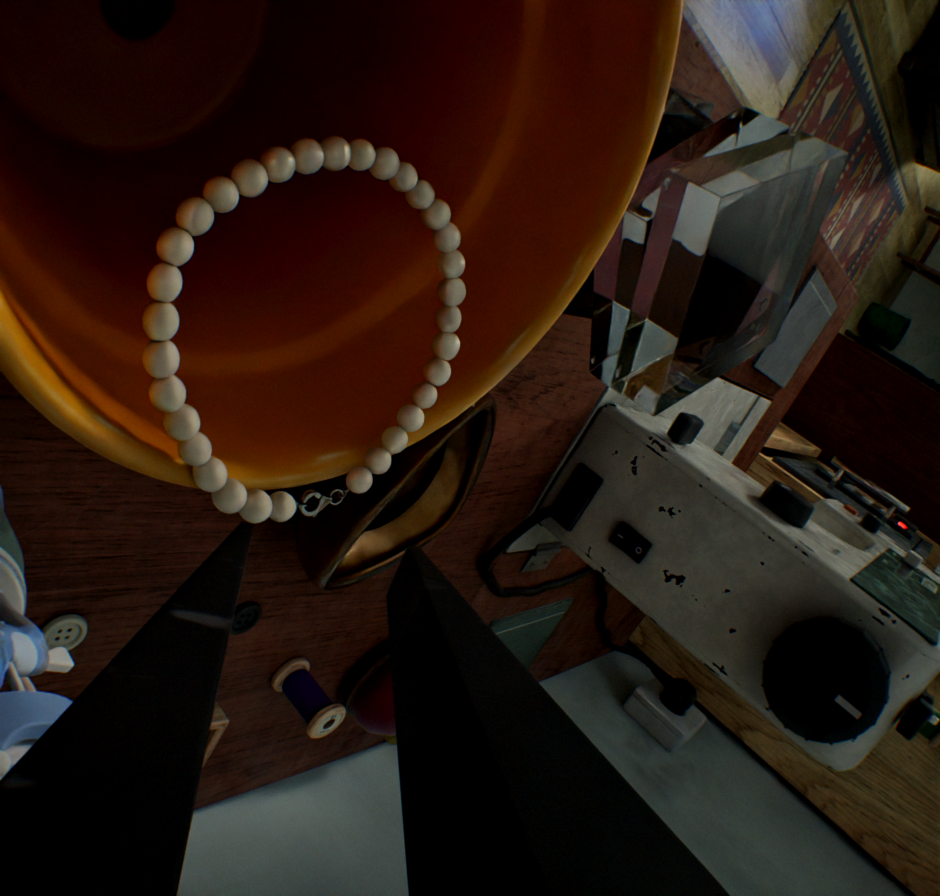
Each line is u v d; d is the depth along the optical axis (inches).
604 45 6.12
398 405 6.58
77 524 10.86
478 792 2.77
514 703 3.00
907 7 88.27
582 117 6.56
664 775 31.93
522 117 6.89
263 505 5.23
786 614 17.39
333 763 23.21
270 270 7.20
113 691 2.43
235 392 6.13
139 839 2.01
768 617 17.64
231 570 3.19
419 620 3.52
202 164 8.01
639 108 6.17
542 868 2.34
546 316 6.82
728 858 28.59
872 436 56.87
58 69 6.88
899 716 16.37
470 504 18.91
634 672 39.44
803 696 15.91
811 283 27.09
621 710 35.23
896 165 118.83
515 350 6.80
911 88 104.90
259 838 19.27
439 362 6.16
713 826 30.14
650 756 32.79
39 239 5.08
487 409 13.60
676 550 19.10
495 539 21.10
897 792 32.64
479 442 15.27
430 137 7.33
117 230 6.69
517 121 6.92
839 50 81.66
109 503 11.07
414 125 7.41
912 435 55.06
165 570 12.76
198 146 8.14
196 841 18.18
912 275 162.54
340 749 22.42
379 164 5.05
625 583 19.87
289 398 6.36
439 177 7.30
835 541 20.38
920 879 31.69
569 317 17.03
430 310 7.16
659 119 6.18
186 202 4.20
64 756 2.15
